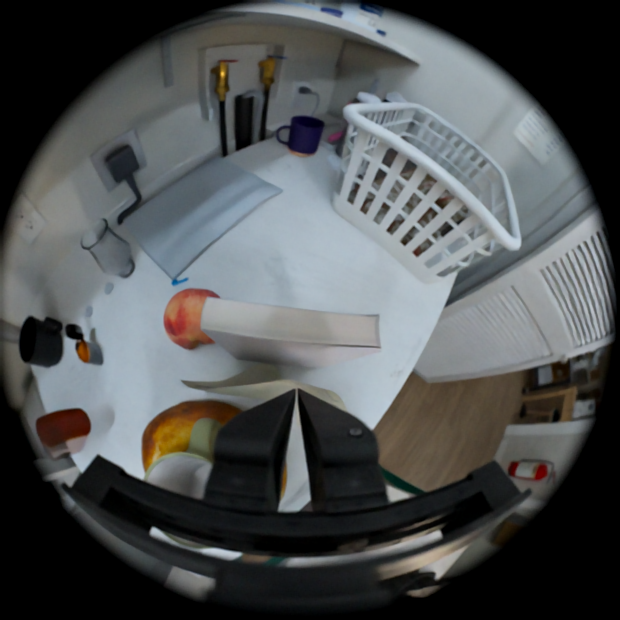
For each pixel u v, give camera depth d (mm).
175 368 286
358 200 364
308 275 375
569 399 767
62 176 171
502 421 1303
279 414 85
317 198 445
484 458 1158
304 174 469
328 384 321
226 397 288
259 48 248
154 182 400
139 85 165
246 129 445
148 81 171
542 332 435
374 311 375
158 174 399
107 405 236
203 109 325
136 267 323
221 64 225
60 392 208
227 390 207
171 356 291
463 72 222
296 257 383
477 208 204
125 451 218
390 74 380
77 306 271
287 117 562
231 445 58
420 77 331
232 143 500
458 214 434
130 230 342
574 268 246
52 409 187
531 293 408
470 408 1297
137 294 309
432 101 382
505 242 202
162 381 275
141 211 361
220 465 54
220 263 355
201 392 283
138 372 270
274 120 538
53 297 257
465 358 862
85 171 217
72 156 164
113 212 352
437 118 398
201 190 403
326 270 385
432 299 411
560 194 237
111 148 233
